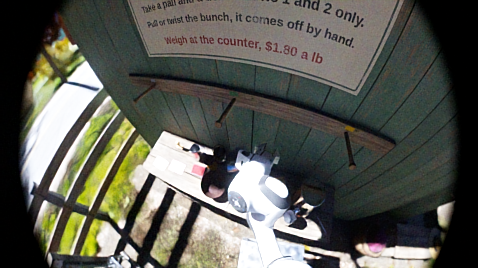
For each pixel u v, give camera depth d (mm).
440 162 329
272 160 524
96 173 2009
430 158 358
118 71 762
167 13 378
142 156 2058
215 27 388
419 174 457
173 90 700
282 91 515
